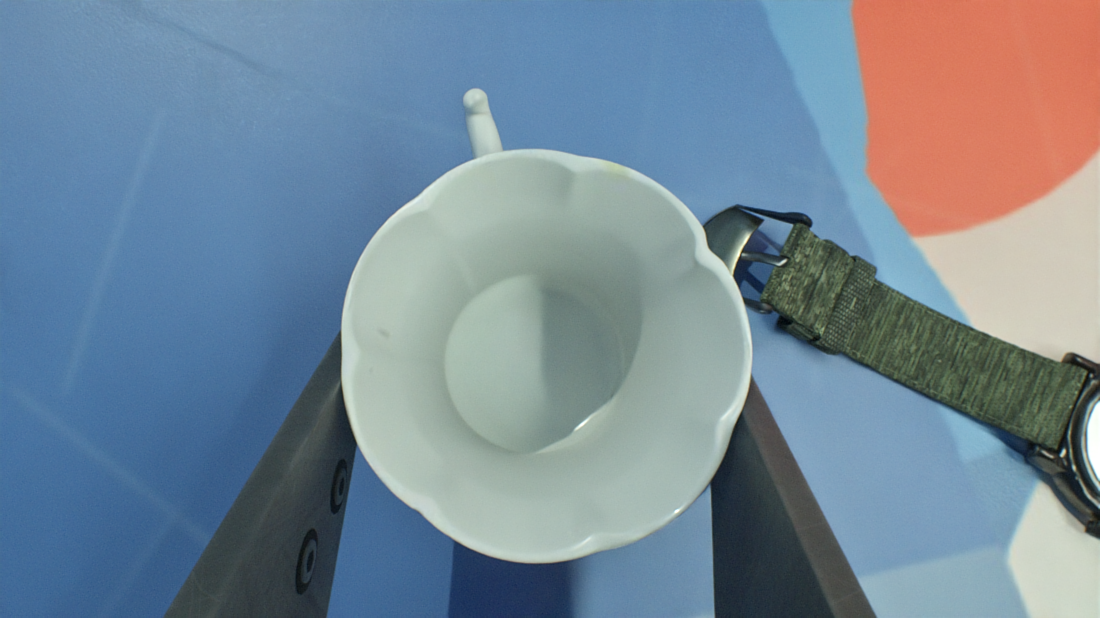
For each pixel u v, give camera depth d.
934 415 0.157
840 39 0.170
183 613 0.063
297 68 0.170
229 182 0.166
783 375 0.159
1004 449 0.156
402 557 0.153
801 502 0.083
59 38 0.171
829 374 0.159
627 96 0.168
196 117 0.168
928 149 0.166
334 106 0.168
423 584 0.152
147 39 0.171
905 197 0.165
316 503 0.094
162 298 0.162
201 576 0.067
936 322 0.158
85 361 0.160
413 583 0.152
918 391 0.157
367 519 0.154
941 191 0.165
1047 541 0.153
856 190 0.165
